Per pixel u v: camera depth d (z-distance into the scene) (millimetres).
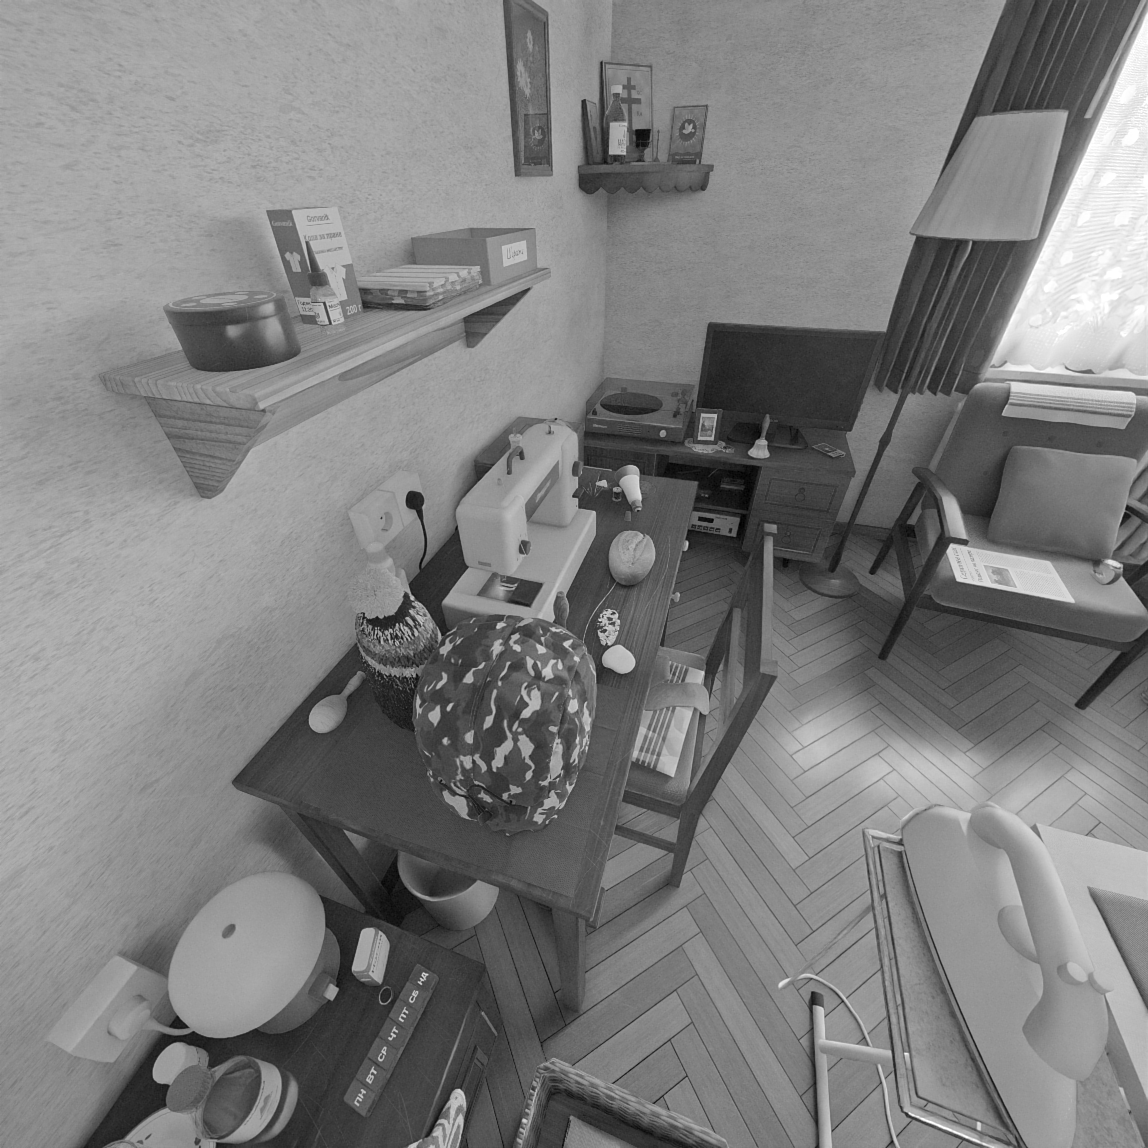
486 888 1109
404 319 662
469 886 1022
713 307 2046
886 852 528
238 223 594
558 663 566
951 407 2001
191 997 552
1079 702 1630
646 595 1009
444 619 962
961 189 1262
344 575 886
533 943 1156
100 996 581
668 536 1173
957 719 1612
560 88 1360
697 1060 999
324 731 746
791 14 1506
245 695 729
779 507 1988
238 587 685
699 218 1880
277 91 610
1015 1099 368
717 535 2237
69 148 441
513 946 1152
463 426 1192
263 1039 668
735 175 1772
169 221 525
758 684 713
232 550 666
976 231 1265
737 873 1266
